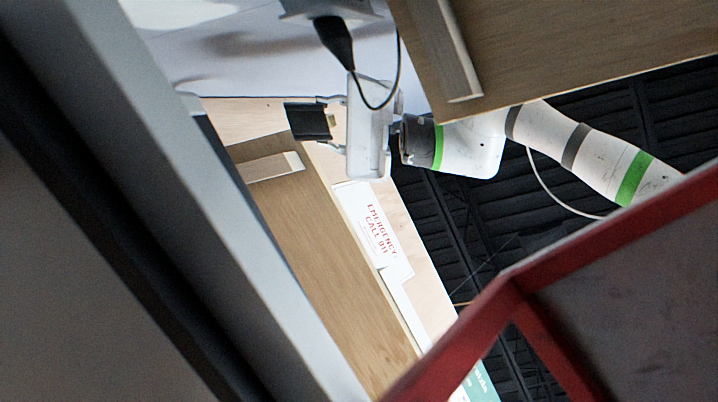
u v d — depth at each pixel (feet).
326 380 1.630
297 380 1.599
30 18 1.129
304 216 3.444
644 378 1.668
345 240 3.528
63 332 1.505
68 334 1.508
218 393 1.501
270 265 1.508
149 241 1.353
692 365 1.646
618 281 1.502
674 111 12.847
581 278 1.495
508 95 2.056
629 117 12.897
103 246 1.282
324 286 3.691
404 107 7.280
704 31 1.960
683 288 1.516
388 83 2.892
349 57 1.965
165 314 1.375
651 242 1.446
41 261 1.399
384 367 4.030
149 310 1.369
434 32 1.842
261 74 3.285
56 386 1.596
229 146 3.222
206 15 2.080
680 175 3.205
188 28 2.173
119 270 1.313
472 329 1.115
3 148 1.258
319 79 3.893
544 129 3.075
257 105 3.907
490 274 14.749
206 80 3.090
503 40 1.964
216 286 1.442
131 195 1.317
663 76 12.463
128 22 1.243
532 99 2.065
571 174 13.549
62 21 1.132
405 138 3.048
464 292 15.029
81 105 1.214
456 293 15.090
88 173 1.246
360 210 4.853
